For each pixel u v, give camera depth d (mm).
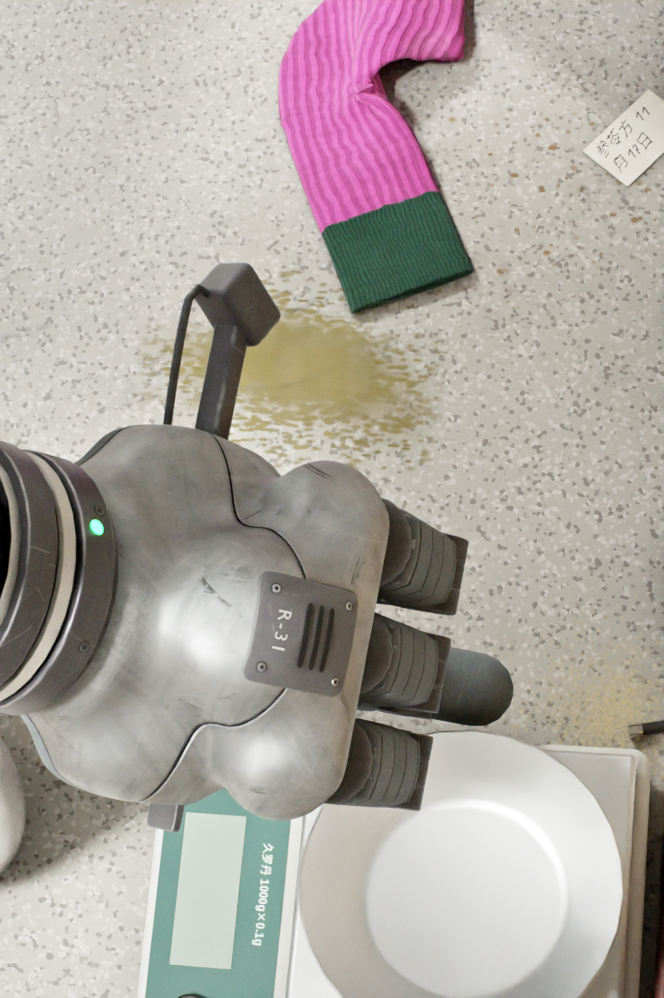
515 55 1050
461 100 1042
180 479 676
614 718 917
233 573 645
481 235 1013
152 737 669
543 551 949
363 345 996
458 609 943
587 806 831
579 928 832
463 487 965
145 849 915
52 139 1057
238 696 646
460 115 1039
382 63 1026
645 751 909
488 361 987
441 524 959
